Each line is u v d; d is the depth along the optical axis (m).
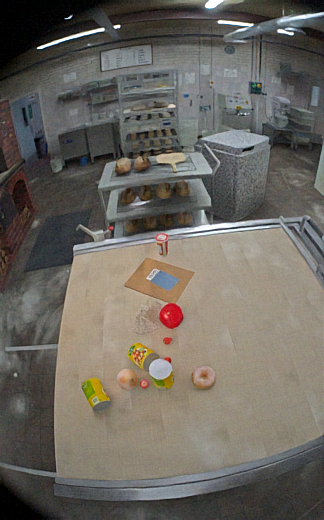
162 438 0.728
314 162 4.953
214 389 0.861
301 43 3.958
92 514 0.985
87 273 1.266
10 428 1.320
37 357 1.818
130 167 2.134
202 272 1.271
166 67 4.205
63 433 0.698
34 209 3.374
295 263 1.318
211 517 1.050
